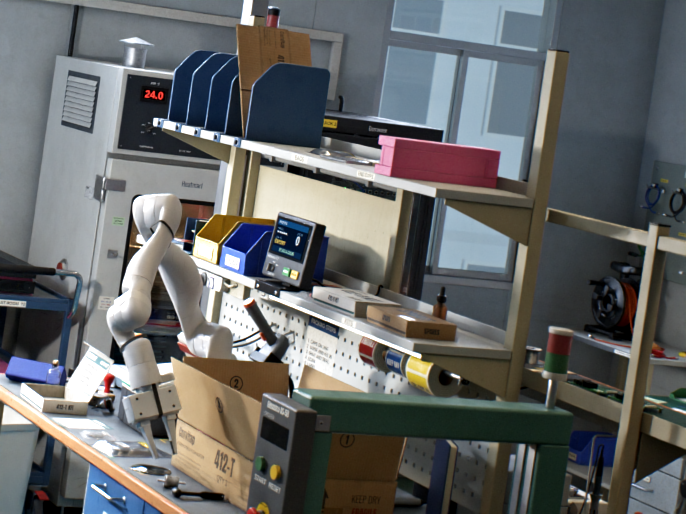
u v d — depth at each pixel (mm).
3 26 8062
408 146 4652
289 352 5595
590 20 9120
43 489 7676
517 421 4185
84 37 8198
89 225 7562
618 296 8873
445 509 4567
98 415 5399
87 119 7689
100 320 7485
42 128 8161
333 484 4471
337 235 5543
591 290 9244
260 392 5007
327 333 5410
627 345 8724
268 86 5416
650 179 9212
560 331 4236
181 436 4876
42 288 7705
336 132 8626
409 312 4696
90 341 7477
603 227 4409
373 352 4914
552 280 9158
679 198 8981
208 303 6043
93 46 8216
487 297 9034
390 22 8734
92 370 5473
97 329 7483
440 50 8905
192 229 5665
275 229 5239
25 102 8125
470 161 4726
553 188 9119
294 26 8555
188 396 4821
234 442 4603
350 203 5498
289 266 5125
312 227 5068
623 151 9247
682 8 9145
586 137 9164
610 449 8957
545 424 4212
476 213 4510
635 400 4245
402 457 4538
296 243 5118
